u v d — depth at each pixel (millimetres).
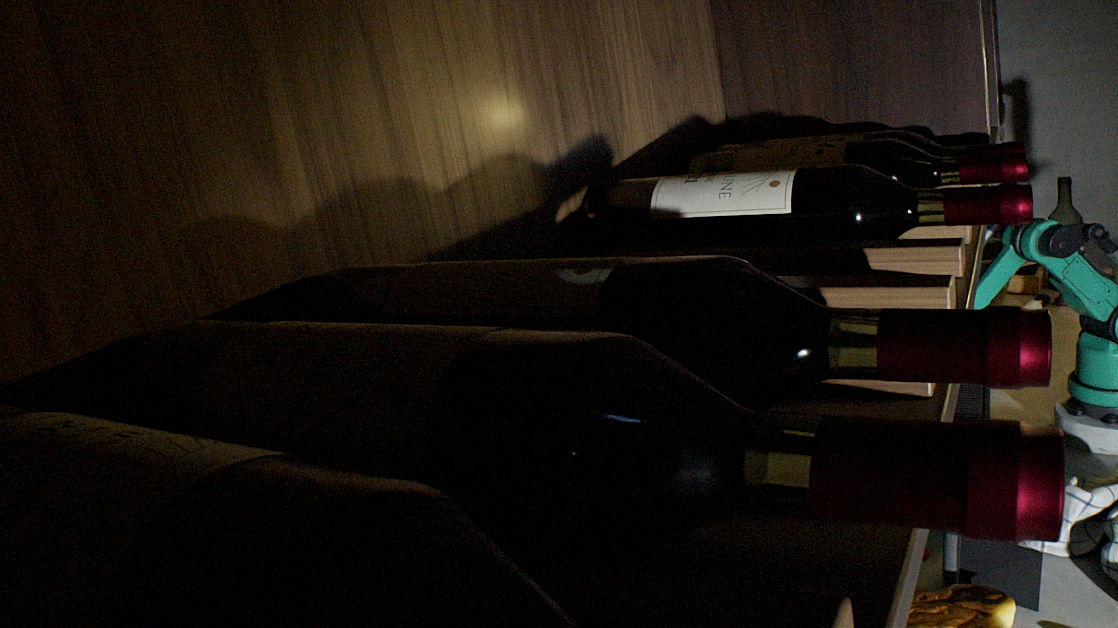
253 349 257
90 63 279
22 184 259
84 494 151
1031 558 710
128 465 159
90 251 282
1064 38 2147
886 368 255
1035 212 2357
